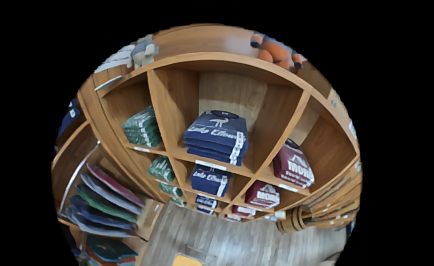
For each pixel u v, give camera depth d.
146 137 0.392
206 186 0.621
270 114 0.272
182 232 1.247
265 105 0.326
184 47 0.177
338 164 0.149
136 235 0.992
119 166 0.650
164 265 0.924
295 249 0.982
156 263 0.920
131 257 0.704
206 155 0.390
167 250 1.068
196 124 0.348
